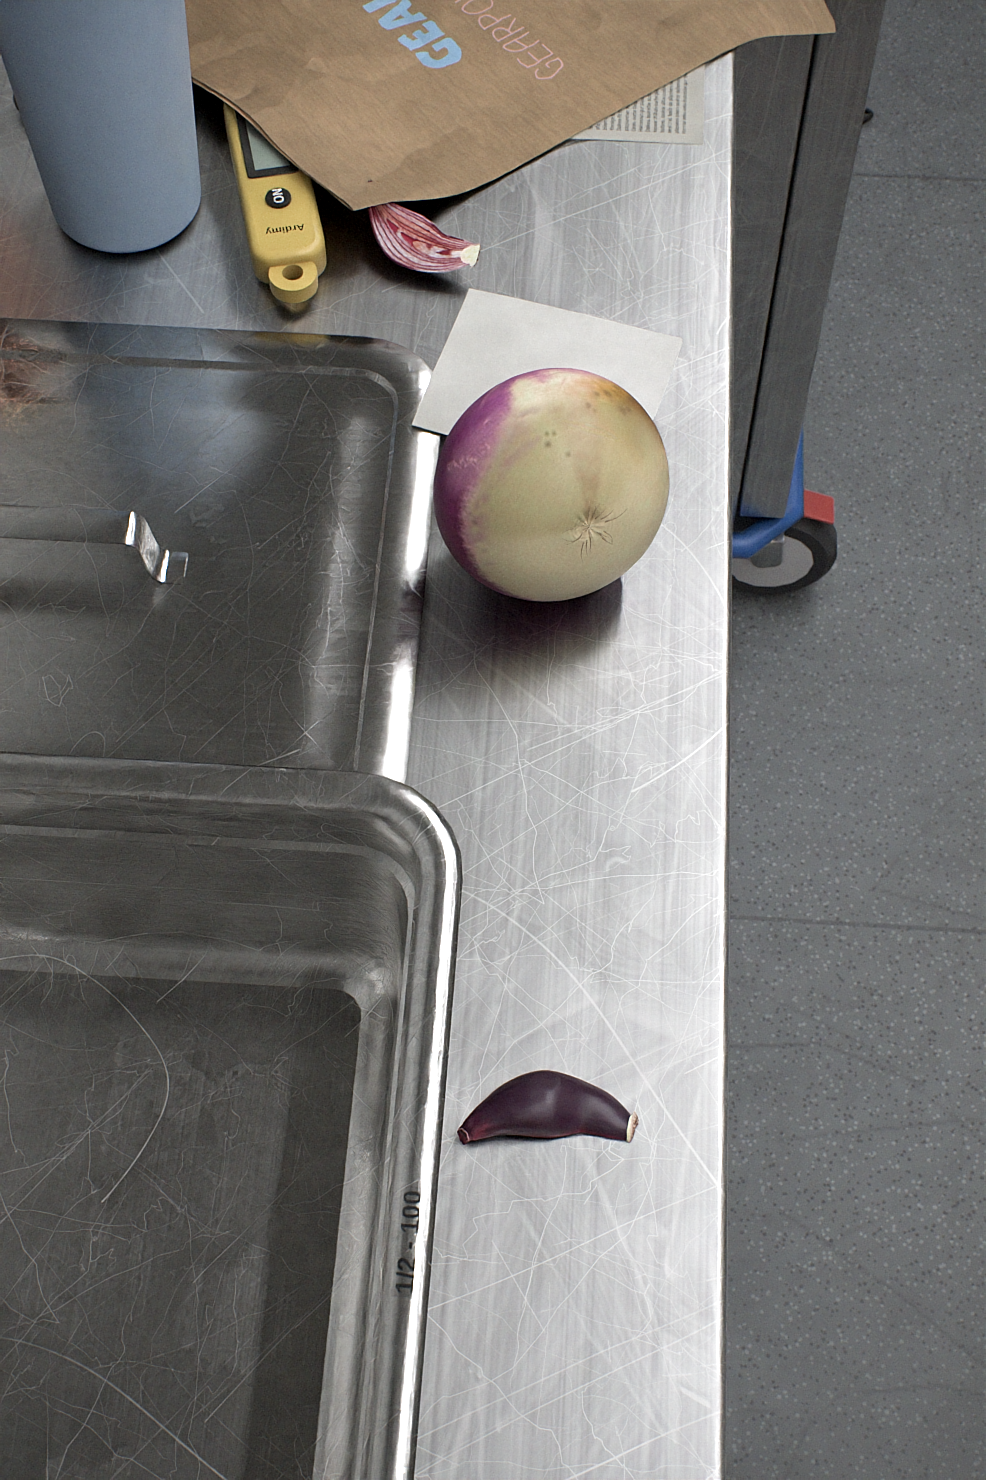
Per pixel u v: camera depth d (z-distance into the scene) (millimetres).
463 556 828
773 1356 1602
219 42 1020
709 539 883
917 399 2090
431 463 898
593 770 825
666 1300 717
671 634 858
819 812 1847
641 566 876
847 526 2009
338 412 914
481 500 806
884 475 2041
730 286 957
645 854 805
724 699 842
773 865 1820
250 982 776
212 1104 751
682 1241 727
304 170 957
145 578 868
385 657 847
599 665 850
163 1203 733
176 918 765
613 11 1049
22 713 834
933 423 2074
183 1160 741
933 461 2049
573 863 803
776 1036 1737
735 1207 1662
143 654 848
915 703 1905
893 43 2355
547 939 787
